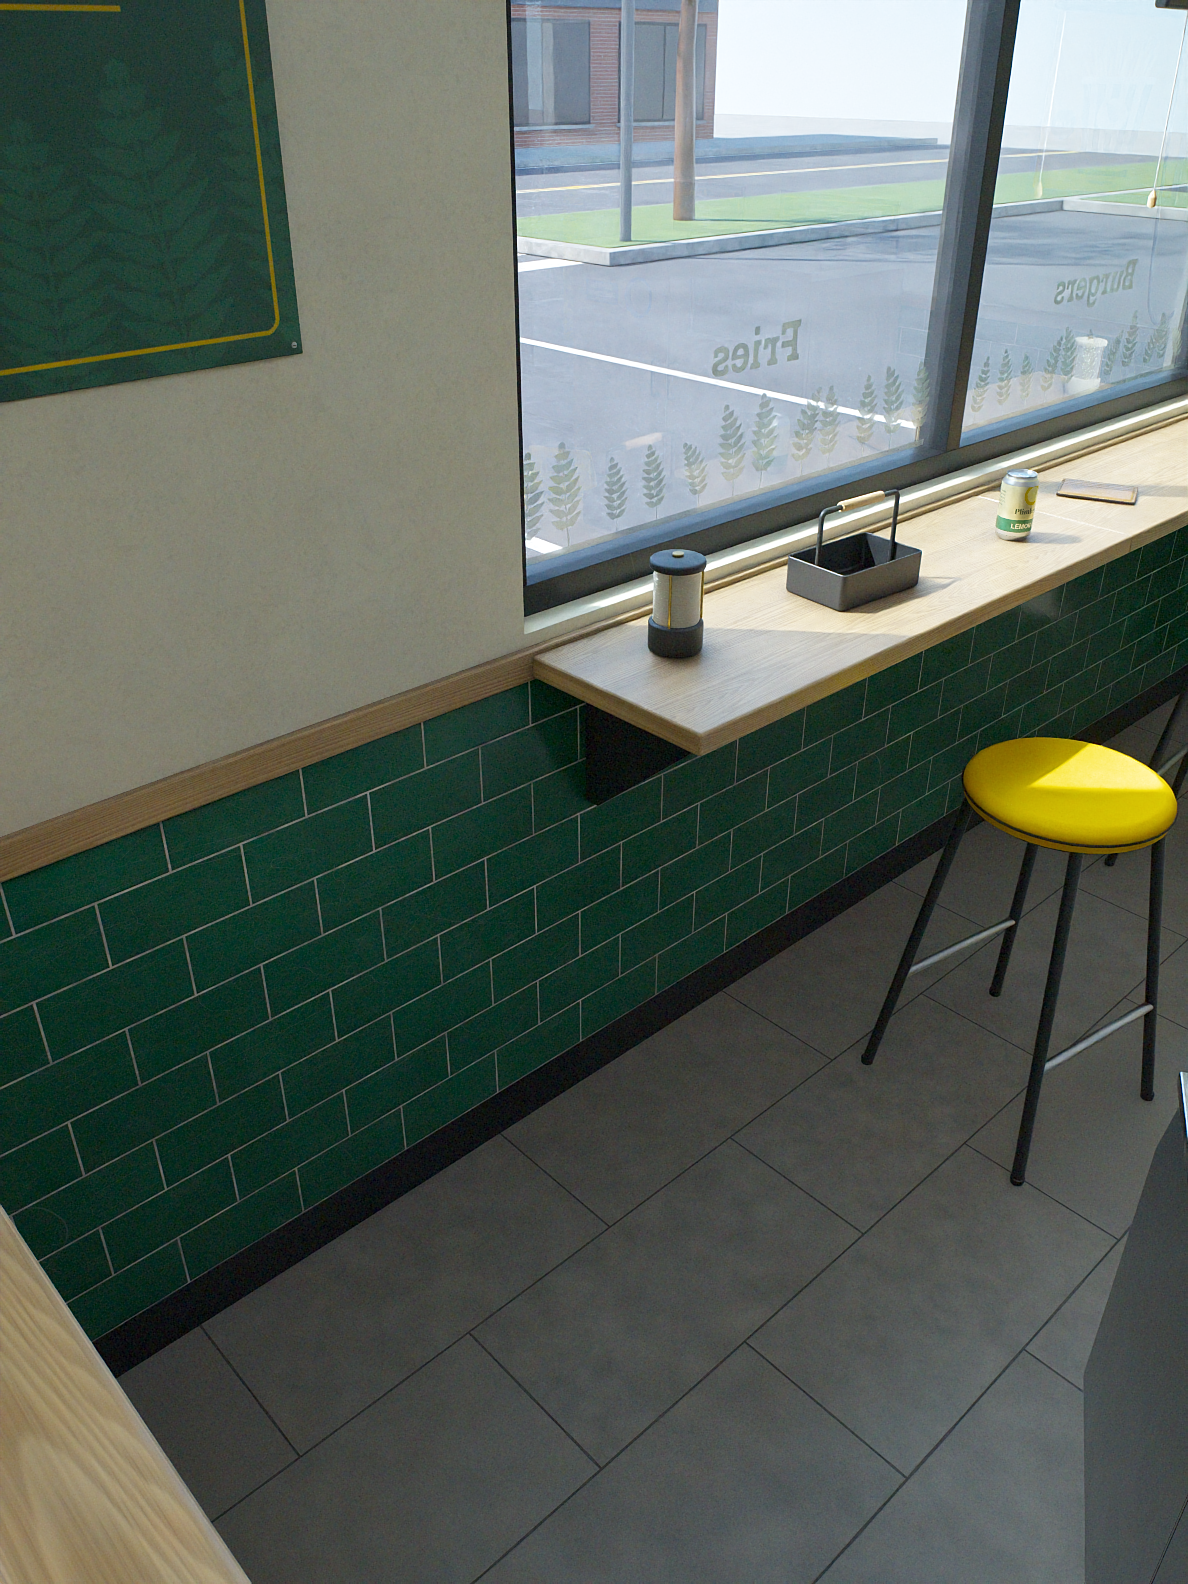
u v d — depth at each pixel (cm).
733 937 259.9
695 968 254.2
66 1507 64.6
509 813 199.2
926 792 295.4
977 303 245.9
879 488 246.3
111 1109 167.1
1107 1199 215.5
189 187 130.1
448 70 145.8
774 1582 160.7
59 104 118.9
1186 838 316.2
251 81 130.4
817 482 238.9
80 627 140.5
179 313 134.4
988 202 236.1
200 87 127.1
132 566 142.0
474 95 149.3
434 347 158.7
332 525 158.1
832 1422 180.1
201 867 162.8
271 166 135.2
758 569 218.4
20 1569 61.8
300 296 143.8
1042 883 299.0
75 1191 168.0
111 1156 170.0
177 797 155.2
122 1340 183.8
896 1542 165.1
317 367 148.6
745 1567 162.4
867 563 221.1
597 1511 168.9
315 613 161.3
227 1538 165.5
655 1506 169.5
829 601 204.3
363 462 157.8
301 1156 195.6
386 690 174.0
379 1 137.1
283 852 171.1
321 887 178.1
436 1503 169.8
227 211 133.8
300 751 165.5
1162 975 268.7
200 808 159.3
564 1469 174.0
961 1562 162.8
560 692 197.0
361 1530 166.6
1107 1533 125.1
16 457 129.0
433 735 182.0
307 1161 197.0
